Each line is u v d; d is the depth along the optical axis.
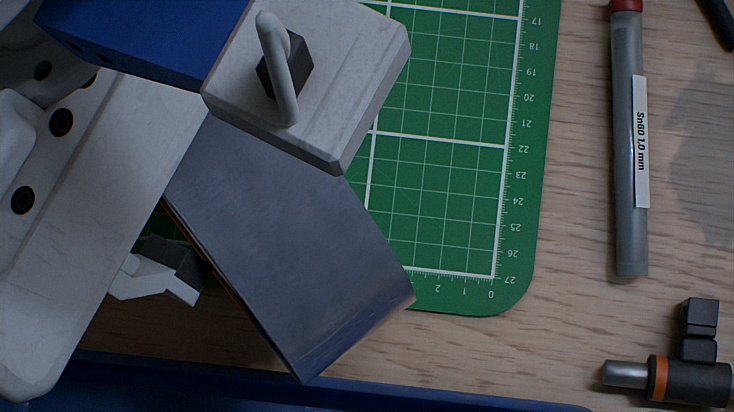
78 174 0.516
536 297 0.691
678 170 0.697
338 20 0.416
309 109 0.413
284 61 0.387
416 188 0.692
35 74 0.496
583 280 0.692
